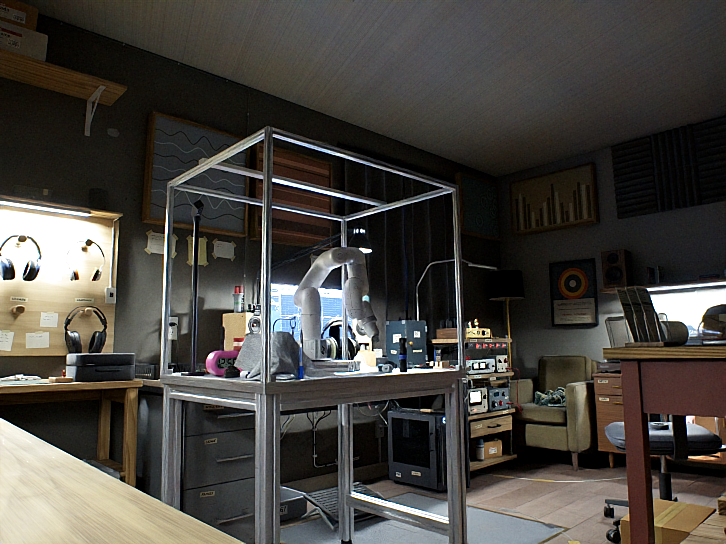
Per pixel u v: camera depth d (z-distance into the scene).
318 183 3.466
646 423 1.308
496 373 3.728
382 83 3.241
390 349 3.589
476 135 4.065
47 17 2.489
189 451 2.128
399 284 3.897
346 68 3.058
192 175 1.900
